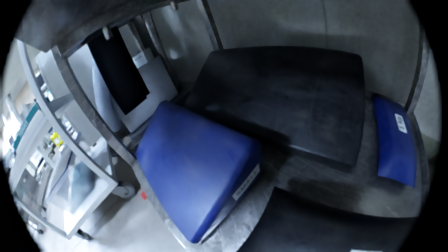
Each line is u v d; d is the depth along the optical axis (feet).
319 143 0.524
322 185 0.449
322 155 0.498
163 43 2.317
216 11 1.245
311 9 0.685
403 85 0.350
